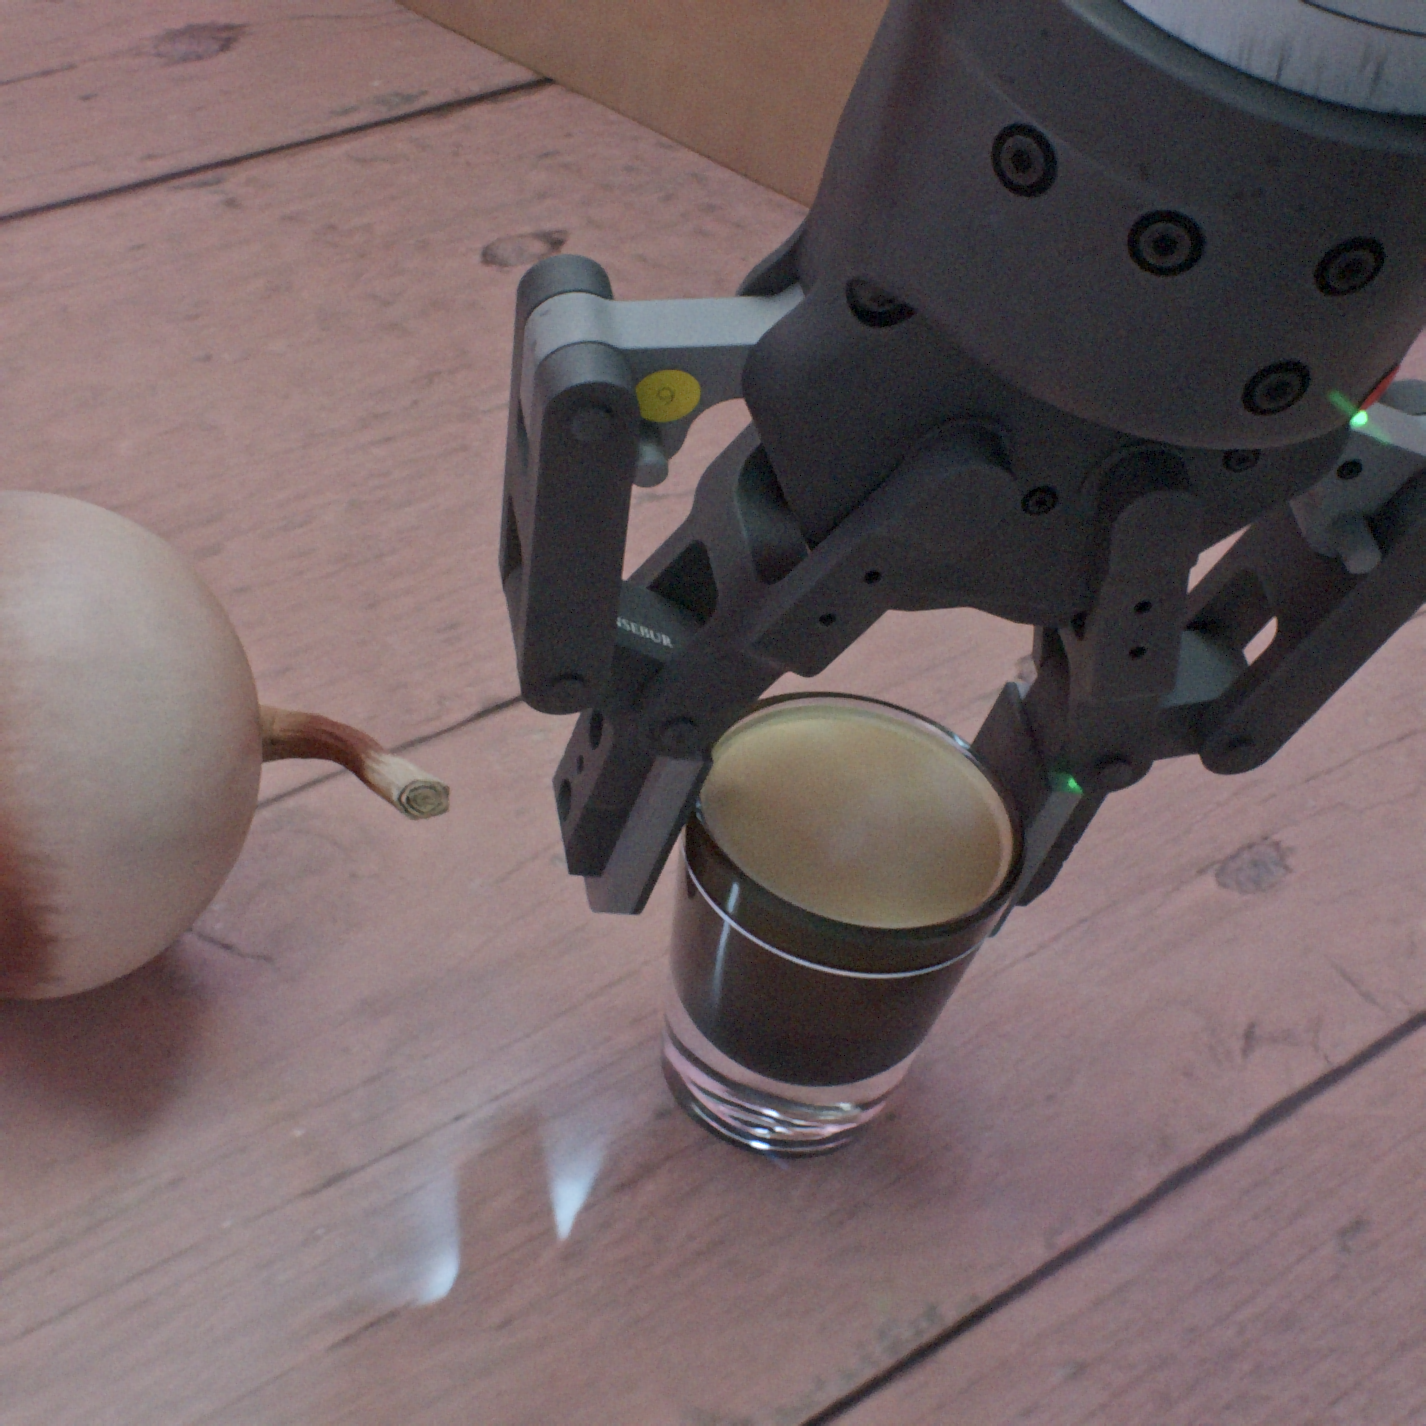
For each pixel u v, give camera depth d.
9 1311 0.394
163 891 0.403
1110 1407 0.420
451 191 0.626
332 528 0.533
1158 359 0.322
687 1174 0.436
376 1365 0.400
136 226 0.592
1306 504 0.396
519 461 0.368
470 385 0.574
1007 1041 0.470
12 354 0.552
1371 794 0.536
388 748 0.492
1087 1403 0.419
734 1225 0.431
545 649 0.375
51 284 0.571
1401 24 0.299
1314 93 0.305
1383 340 0.331
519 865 0.477
